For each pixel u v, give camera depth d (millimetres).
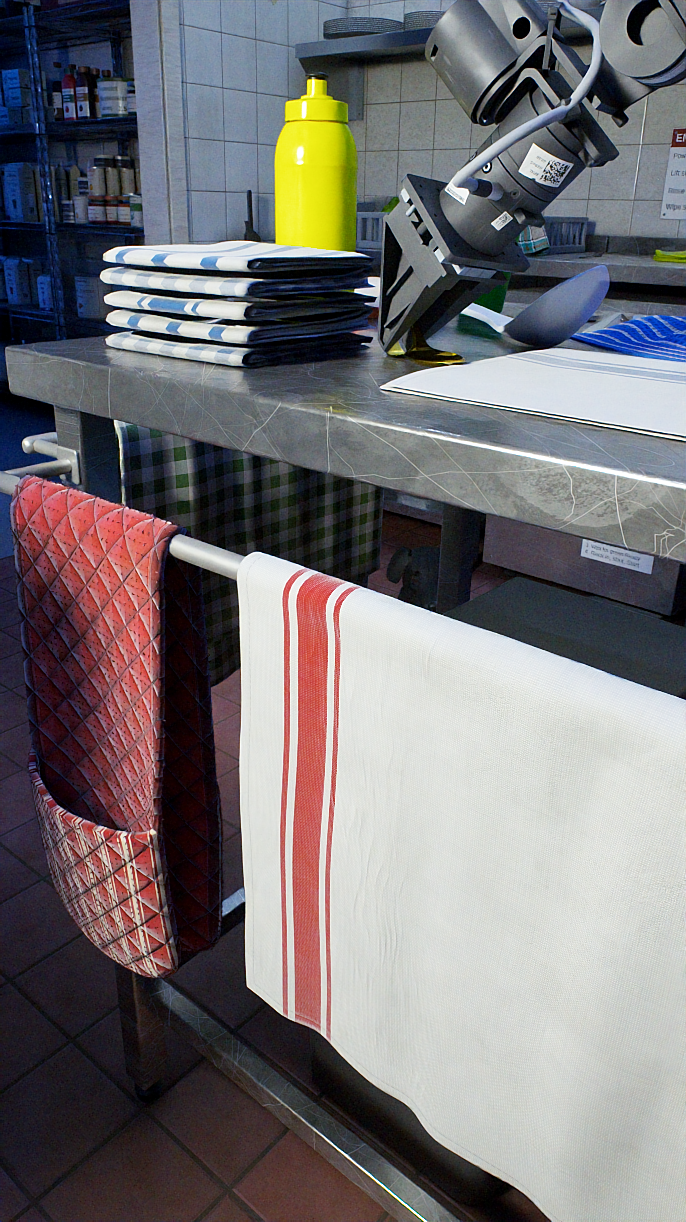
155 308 694
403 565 1791
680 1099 450
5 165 4202
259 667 569
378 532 1294
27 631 733
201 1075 1140
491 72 582
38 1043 1178
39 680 746
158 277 680
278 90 3016
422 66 3028
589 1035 461
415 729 494
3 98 4012
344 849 567
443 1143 580
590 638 1060
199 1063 1156
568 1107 487
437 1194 1008
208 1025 970
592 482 436
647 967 432
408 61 3055
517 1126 531
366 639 499
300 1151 1051
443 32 589
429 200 634
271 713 574
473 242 639
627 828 419
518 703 439
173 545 595
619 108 603
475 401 558
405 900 543
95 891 729
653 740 397
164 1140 1060
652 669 991
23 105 3943
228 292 641
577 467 439
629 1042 450
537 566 2570
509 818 471
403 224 655
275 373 647
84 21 3674
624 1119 472
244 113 2936
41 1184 1009
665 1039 440
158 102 2702
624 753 412
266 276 738
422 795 507
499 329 810
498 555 2646
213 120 2852
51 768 780
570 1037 472
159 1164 1033
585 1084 473
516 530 2580
